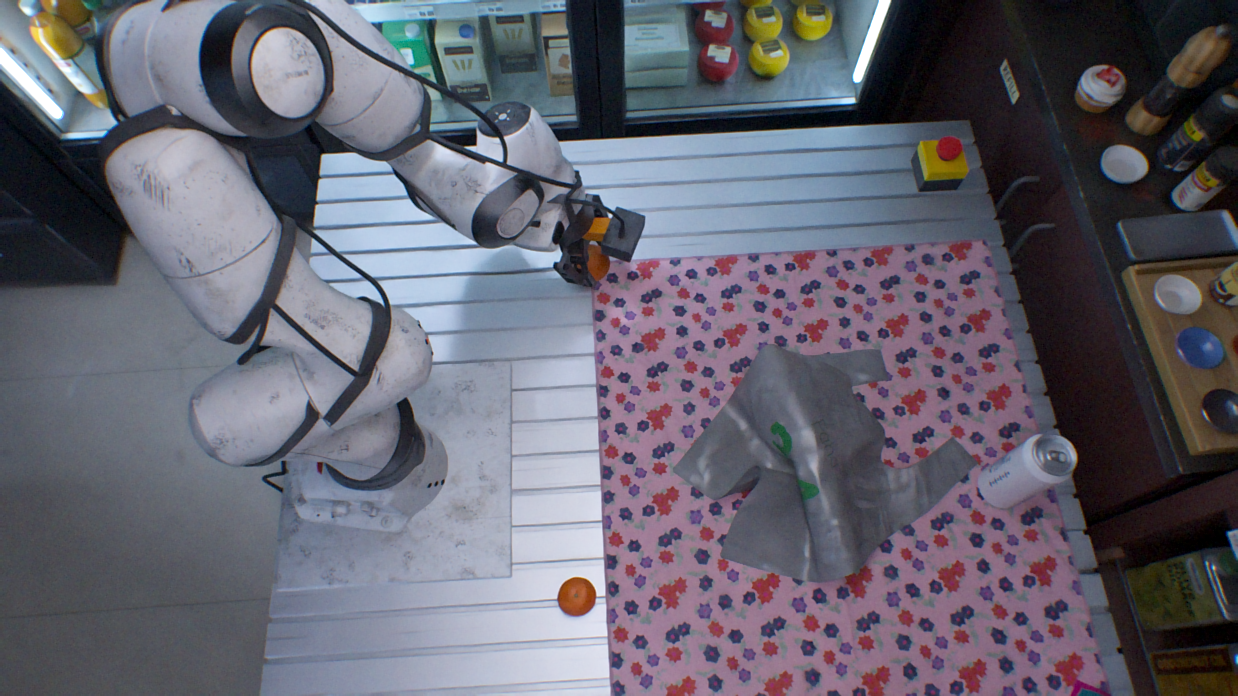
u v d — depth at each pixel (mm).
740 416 1190
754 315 1264
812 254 1307
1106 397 1188
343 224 1342
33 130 1757
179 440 1970
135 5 673
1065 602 1085
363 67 749
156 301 2126
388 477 1008
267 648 1074
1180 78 1121
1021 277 1406
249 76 602
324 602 1097
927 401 1203
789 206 1345
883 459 1168
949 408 1198
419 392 1203
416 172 1014
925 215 1335
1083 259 1221
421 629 1082
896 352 1236
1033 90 1290
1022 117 1367
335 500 1078
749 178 1375
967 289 1278
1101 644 1064
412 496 1092
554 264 1169
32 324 2103
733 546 1107
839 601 1089
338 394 804
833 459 1073
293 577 1096
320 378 793
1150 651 1213
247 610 1808
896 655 1061
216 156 655
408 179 1020
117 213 2057
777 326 1256
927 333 1248
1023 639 1067
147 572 1844
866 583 1098
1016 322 1255
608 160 1391
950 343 1241
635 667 1059
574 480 1162
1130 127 1224
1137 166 1186
